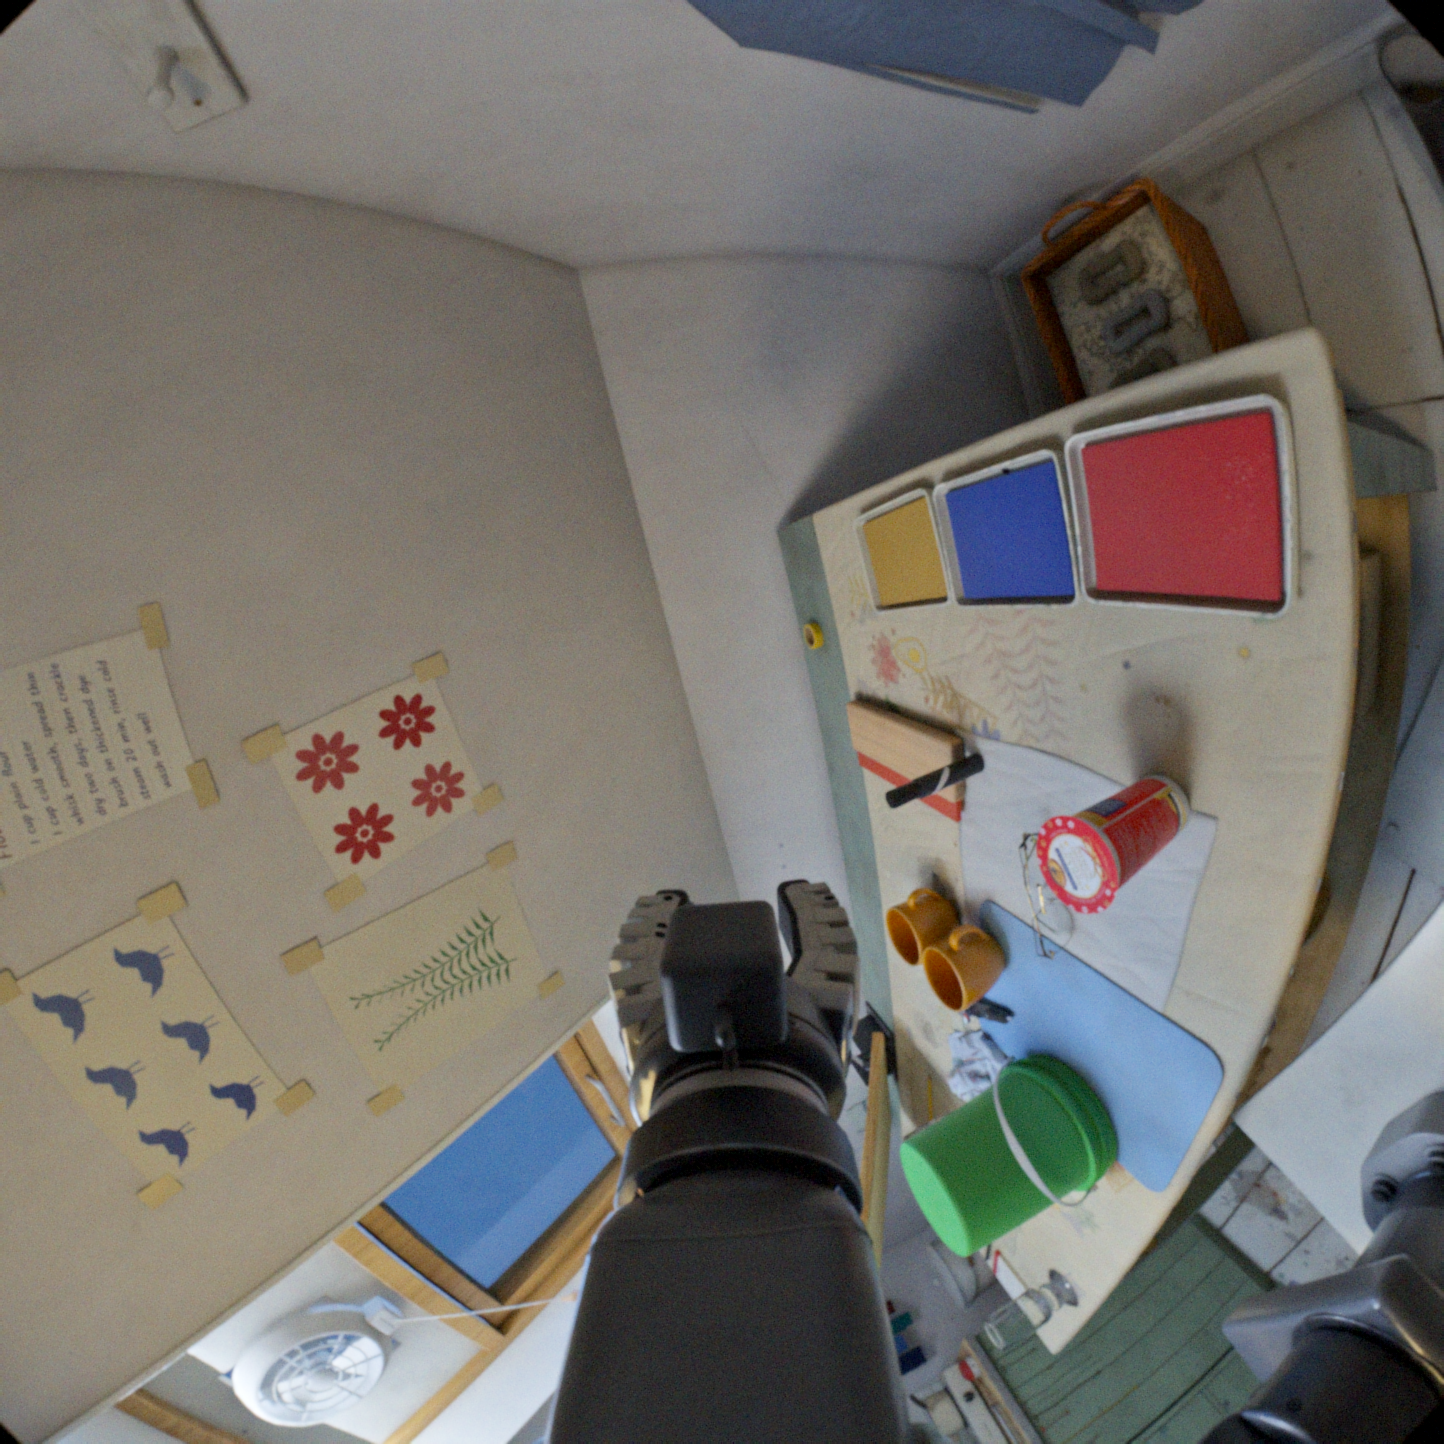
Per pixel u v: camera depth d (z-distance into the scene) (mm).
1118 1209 365
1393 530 338
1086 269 624
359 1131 405
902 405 891
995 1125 417
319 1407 306
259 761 386
